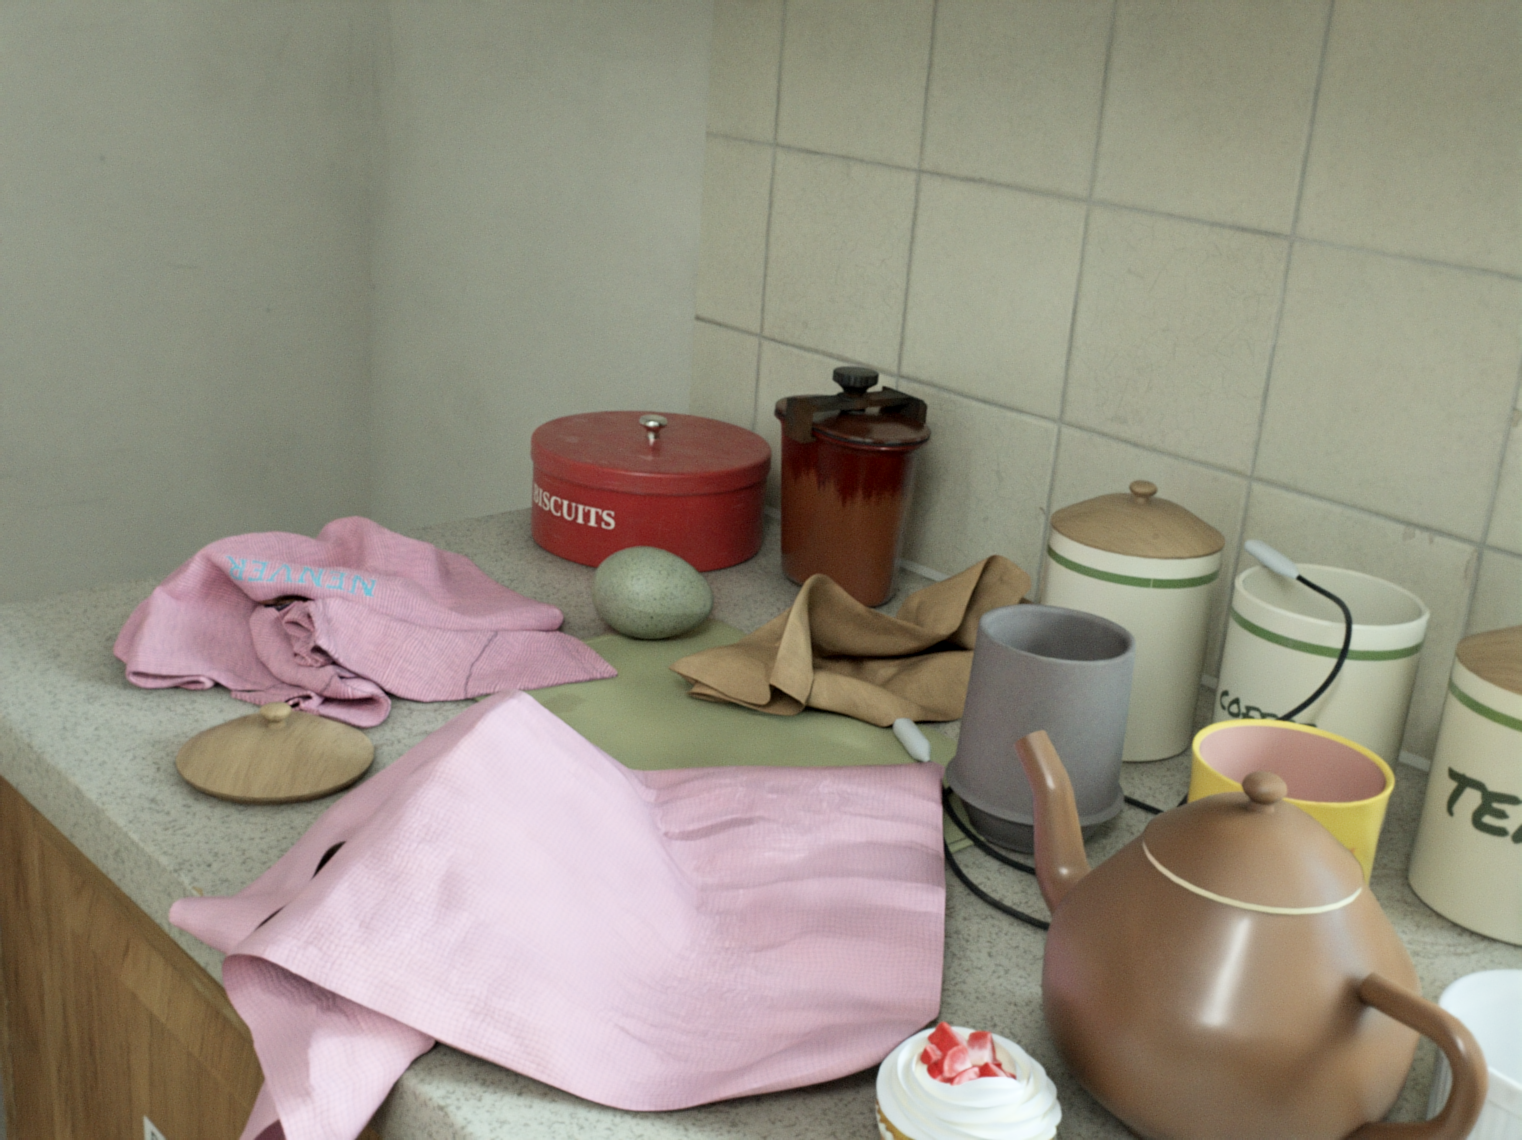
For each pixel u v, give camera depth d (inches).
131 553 67.26
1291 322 40.83
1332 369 40.27
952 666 41.63
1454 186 37.47
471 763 29.80
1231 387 42.30
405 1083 26.34
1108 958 25.03
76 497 65.09
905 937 30.16
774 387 54.15
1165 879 25.07
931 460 49.87
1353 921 24.67
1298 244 40.37
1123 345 44.39
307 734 35.34
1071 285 45.26
